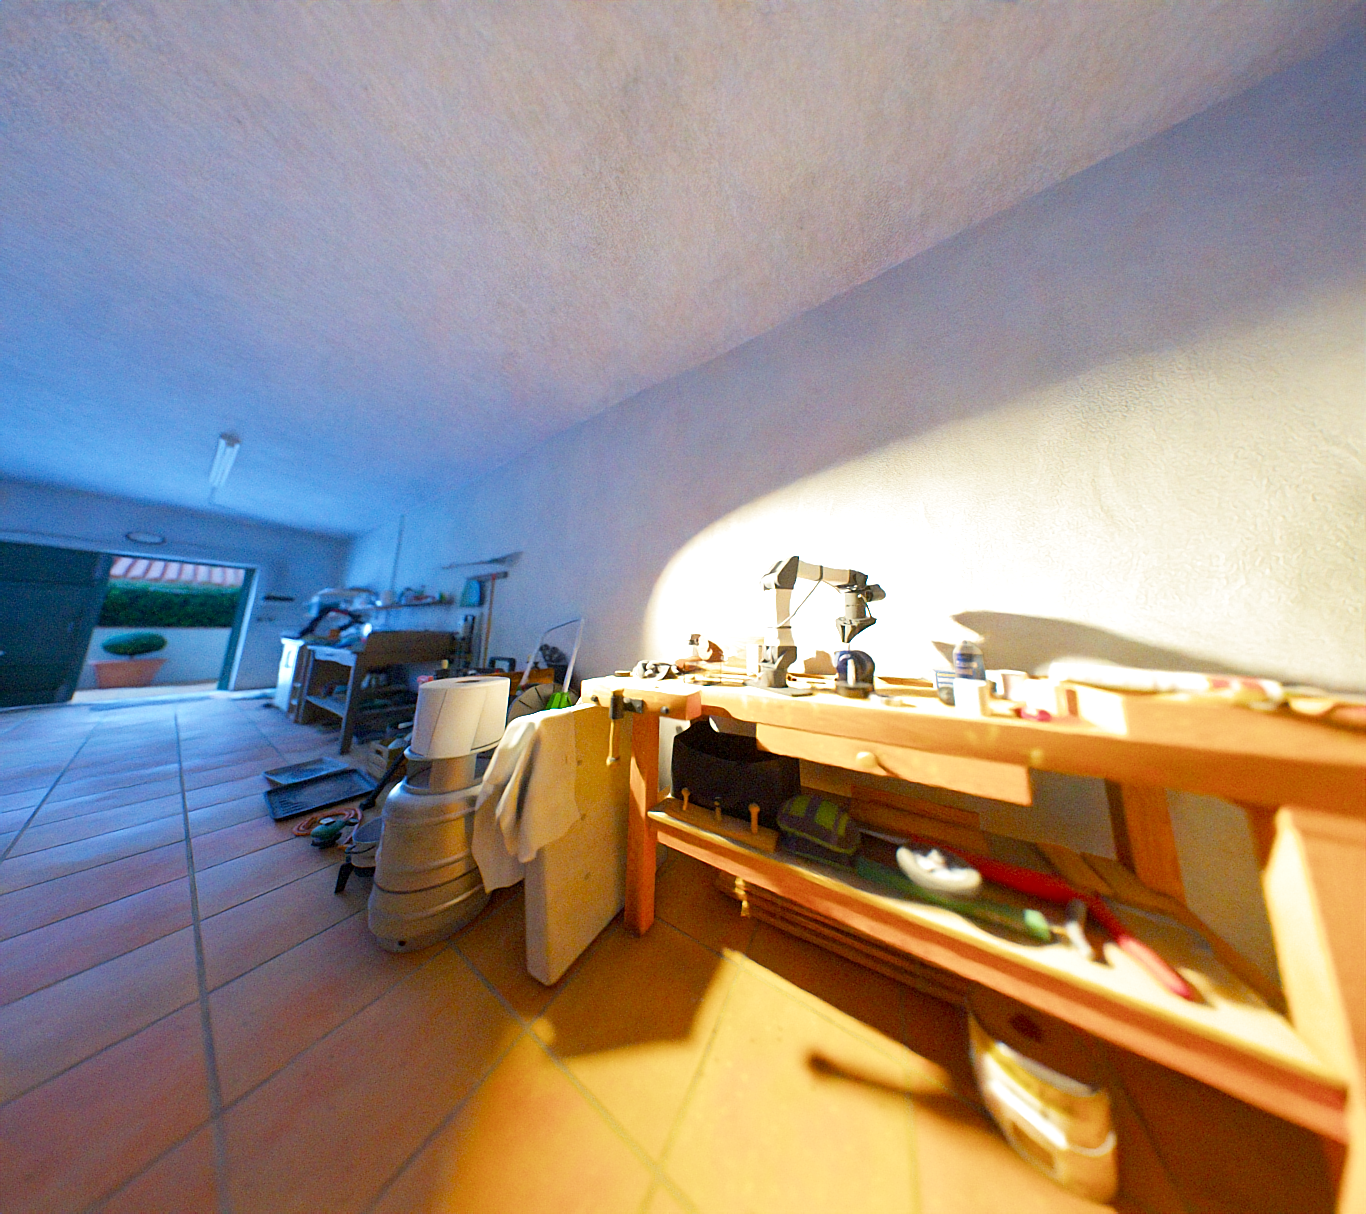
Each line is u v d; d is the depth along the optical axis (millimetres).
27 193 955
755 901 869
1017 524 903
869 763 567
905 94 765
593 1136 480
